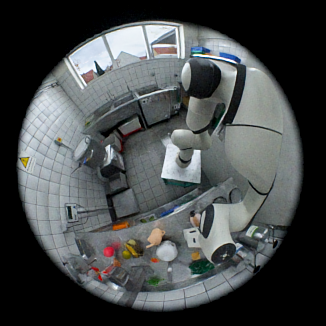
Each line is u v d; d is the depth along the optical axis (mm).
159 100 1301
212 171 833
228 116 70
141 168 1539
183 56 732
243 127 58
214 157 709
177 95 1399
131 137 1931
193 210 372
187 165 673
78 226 443
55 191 346
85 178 925
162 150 1637
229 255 57
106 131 1954
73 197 581
